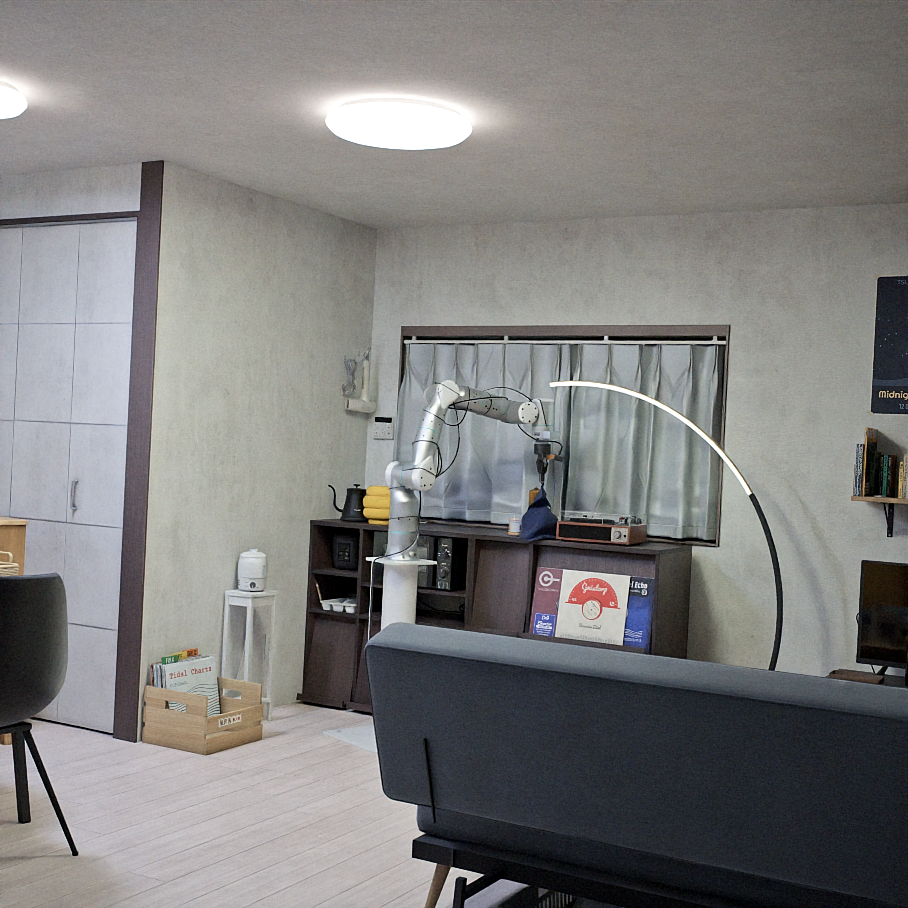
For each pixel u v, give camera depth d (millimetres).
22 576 3616
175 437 5378
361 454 6626
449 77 3857
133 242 5332
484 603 5775
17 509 5641
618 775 2956
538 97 4029
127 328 5340
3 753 4973
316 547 6272
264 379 5888
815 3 3088
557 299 6142
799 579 5550
